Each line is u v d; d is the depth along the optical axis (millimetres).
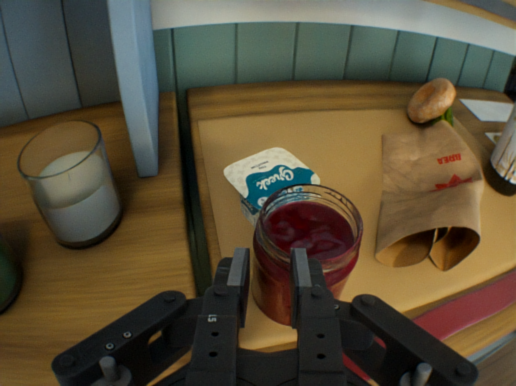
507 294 252
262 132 419
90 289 263
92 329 237
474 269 280
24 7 325
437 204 281
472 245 255
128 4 227
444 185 333
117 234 305
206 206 333
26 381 196
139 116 305
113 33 241
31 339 222
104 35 397
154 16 412
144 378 107
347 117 453
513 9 330
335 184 357
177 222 318
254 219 298
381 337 104
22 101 426
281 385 84
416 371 84
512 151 317
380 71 545
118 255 289
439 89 400
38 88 420
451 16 473
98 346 95
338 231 218
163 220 319
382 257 288
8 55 366
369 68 538
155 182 355
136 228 311
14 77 394
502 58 549
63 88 434
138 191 345
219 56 480
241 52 482
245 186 278
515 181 332
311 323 102
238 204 334
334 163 381
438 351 89
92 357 89
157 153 377
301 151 394
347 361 223
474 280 272
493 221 325
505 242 303
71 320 240
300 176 285
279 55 496
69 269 275
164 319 113
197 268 845
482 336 231
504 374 948
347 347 121
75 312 246
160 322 111
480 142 439
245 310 146
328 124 438
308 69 523
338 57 515
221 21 440
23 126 440
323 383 75
